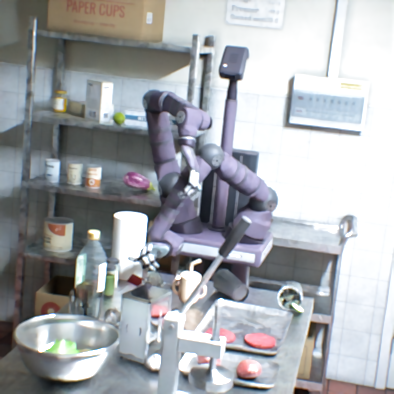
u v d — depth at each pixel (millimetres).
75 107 4241
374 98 4156
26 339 2165
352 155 4224
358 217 4275
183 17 4282
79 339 2243
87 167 4185
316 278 4380
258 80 4260
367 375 4418
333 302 3898
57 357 1994
